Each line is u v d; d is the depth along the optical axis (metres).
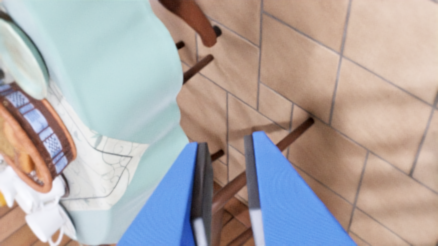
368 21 1.536
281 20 1.766
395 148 1.729
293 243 0.078
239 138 2.302
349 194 2.008
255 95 2.070
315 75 1.794
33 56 1.032
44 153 1.157
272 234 0.081
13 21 1.078
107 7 1.082
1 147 1.287
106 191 1.255
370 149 1.807
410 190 1.785
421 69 1.503
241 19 1.891
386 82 1.612
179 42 2.191
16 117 1.137
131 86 1.109
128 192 1.291
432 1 1.375
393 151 1.741
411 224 1.870
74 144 1.211
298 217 0.084
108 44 1.090
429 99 1.539
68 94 1.090
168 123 1.268
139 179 1.286
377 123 1.723
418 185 1.748
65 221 1.544
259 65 1.962
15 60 1.153
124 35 1.104
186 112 2.482
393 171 1.791
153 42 1.110
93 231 1.496
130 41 1.107
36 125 1.149
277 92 1.976
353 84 1.703
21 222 2.526
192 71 2.063
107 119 1.128
